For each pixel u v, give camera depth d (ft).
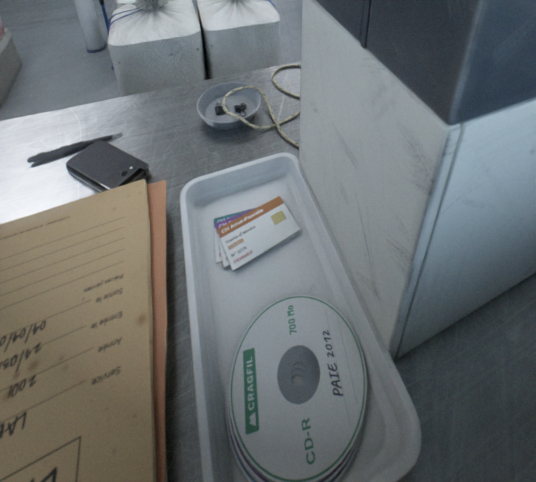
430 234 0.770
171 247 1.310
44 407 0.825
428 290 0.902
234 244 1.302
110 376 0.878
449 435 0.913
